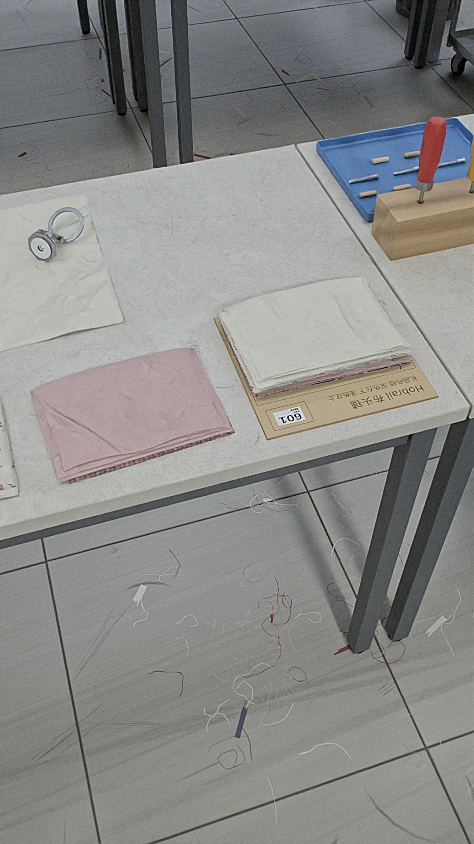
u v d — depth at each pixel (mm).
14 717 1506
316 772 1444
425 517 1289
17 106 2959
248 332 1044
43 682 1550
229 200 1286
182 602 1660
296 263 1184
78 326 1086
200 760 1456
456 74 3108
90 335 1082
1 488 913
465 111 2955
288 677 1558
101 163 2717
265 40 3317
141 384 1009
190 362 1038
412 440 1062
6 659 1579
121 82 2825
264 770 1446
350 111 2950
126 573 1703
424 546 1321
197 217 1256
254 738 1482
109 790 1422
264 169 1344
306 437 970
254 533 1770
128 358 1055
